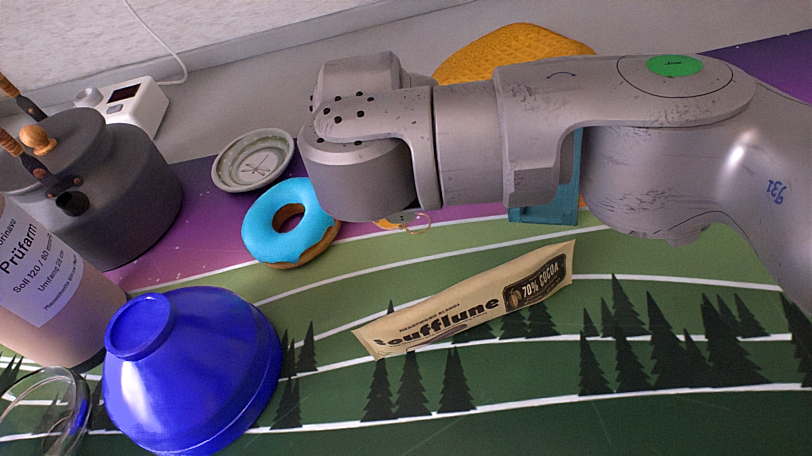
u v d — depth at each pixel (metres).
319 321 0.426
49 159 0.480
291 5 0.721
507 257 0.417
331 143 0.234
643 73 0.208
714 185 0.203
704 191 0.207
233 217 0.538
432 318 0.345
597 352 0.350
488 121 0.220
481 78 0.547
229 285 0.478
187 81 0.759
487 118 0.221
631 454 0.307
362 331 0.342
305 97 0.649
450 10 0.688
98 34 0.759
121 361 0.346
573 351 0.355
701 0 0.560
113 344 0.349
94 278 0.448
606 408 0.326
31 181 0.460
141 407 0.345
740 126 0.191
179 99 0.732
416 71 0.620
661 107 0.197
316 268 0.463
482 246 0.430
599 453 0.312
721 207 0.207
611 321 0.361
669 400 0.320
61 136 0.503
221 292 0.401
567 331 0.365
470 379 0.361
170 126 0.691
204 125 0.670
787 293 0.177
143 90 0.673
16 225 0.383
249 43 0.736
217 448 0.374
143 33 0.757
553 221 0.420
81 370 0.454
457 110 0.224
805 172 0.165
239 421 0.371
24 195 0.469
